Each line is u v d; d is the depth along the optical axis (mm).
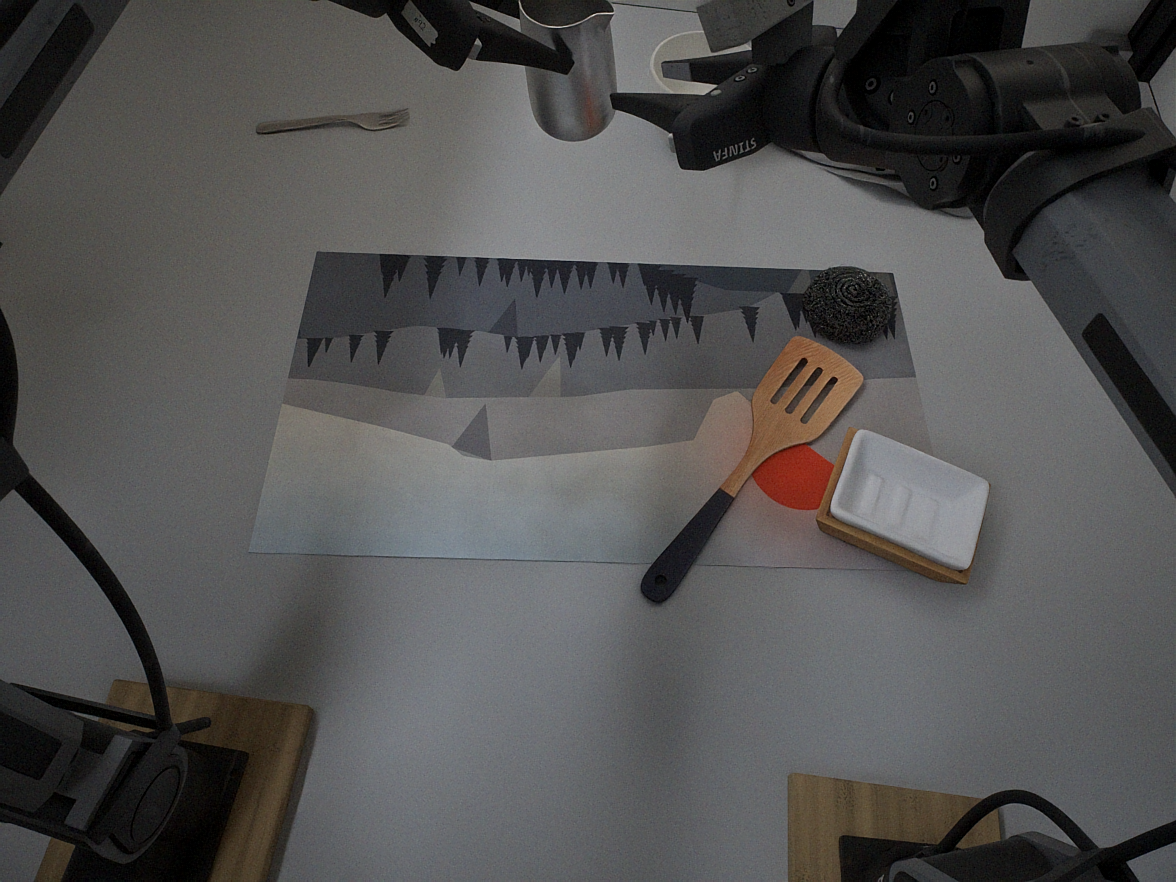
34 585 645
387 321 781
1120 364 266
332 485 695
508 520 685
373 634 636
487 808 579
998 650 649
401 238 834
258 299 790
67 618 633
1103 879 368
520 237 841
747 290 816
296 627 636
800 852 560
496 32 457
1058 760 610
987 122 304
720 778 594
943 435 744
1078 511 712
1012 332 805
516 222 851
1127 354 262
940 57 317
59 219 830
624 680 626
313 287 797
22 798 374
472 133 914
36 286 787
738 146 441
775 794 591
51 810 424
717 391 756
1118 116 299
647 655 636
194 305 783
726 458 722
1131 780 605
